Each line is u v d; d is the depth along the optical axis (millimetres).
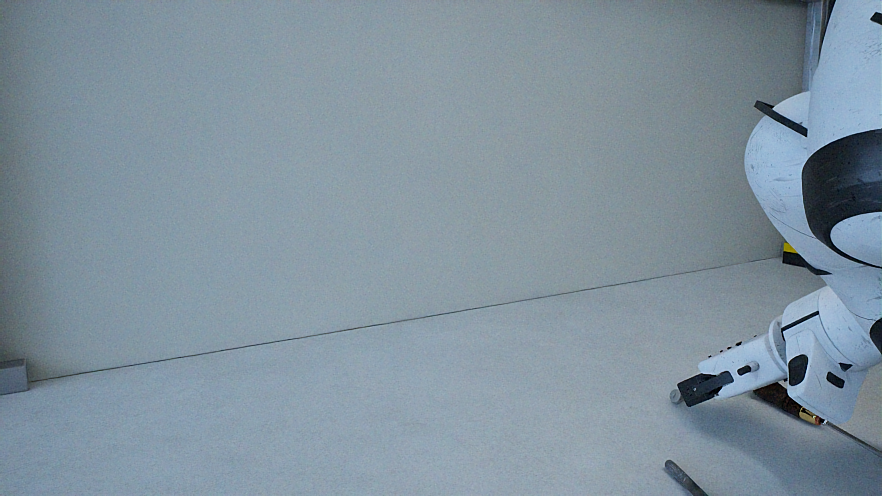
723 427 796
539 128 1328
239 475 691
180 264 1020
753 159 476
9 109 876
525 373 975
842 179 341
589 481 679
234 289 1068
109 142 944
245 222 1061
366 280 1185
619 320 1233
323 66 1087
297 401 878
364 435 782
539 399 883
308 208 1111
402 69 1159
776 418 819
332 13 1081
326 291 1150
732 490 658
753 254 1750
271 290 1100
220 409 852
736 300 1367
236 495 653
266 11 1028
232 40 1009
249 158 1049
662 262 1572
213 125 1014
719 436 774
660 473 693
